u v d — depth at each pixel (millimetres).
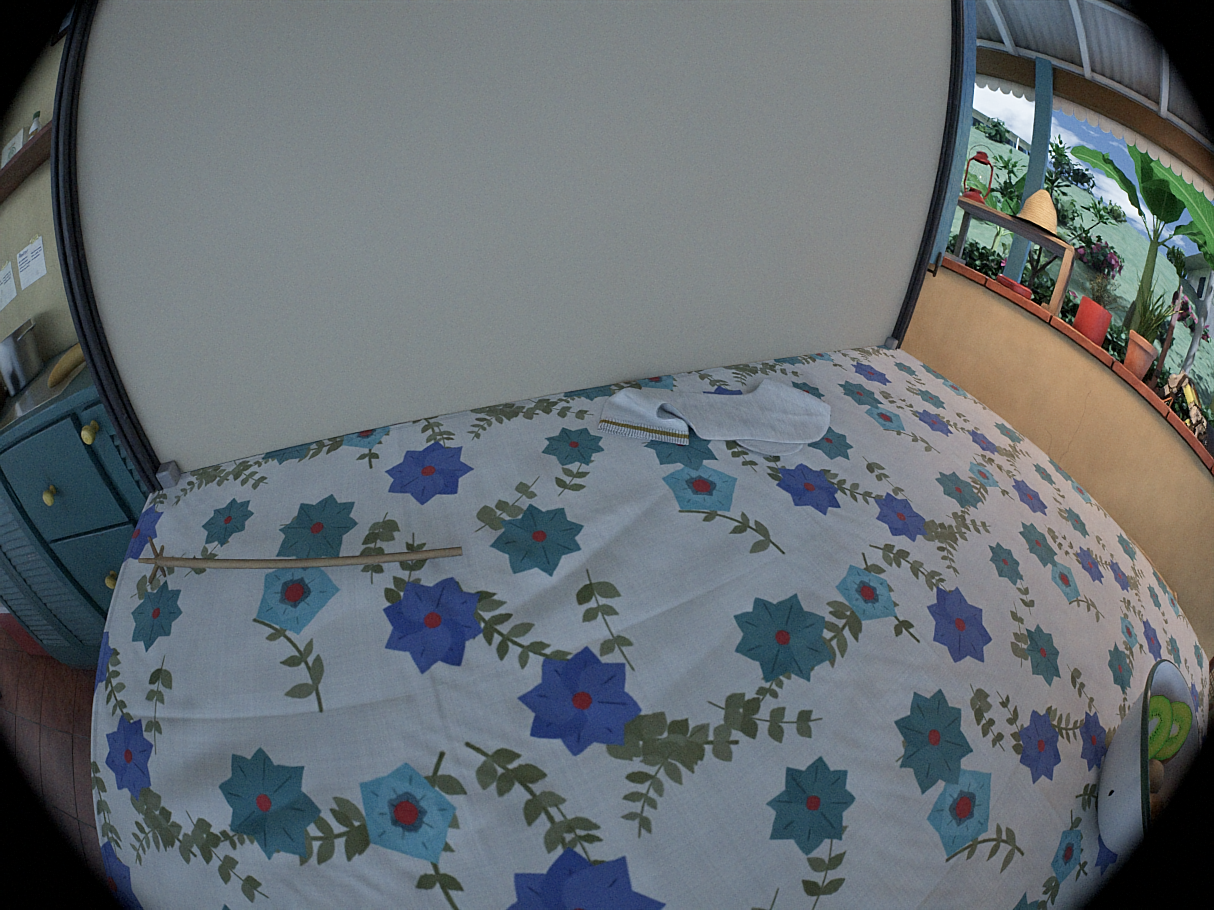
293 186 191
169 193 137
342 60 155
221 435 251
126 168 100
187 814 58
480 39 187
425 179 234
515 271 305
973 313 1006
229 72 115
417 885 83
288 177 186
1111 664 113
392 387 312
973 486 318
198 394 224
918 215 479
